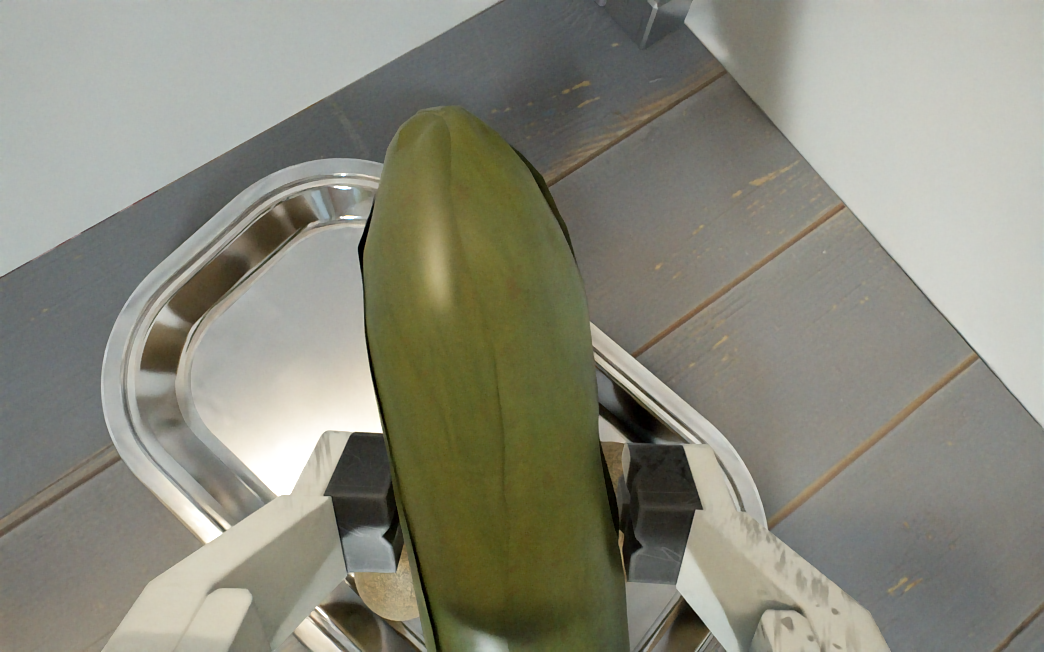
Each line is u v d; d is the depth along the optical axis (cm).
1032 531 22.9
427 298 6.9
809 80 23.6
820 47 22.3
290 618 8.5
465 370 7.0
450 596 8.2
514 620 8.0
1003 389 24.2
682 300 24.4
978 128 19.2
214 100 22.2
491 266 6.8
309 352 22.9
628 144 26.0
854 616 6.9
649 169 25.7
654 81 26.8
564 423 7.6
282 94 24.0
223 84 21.8
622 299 24.2
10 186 20.0
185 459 20.7
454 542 7.9
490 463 7.4
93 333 22.7
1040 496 23.2
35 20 16.3
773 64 24.7
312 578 8.7
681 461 9.4
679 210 25.3
